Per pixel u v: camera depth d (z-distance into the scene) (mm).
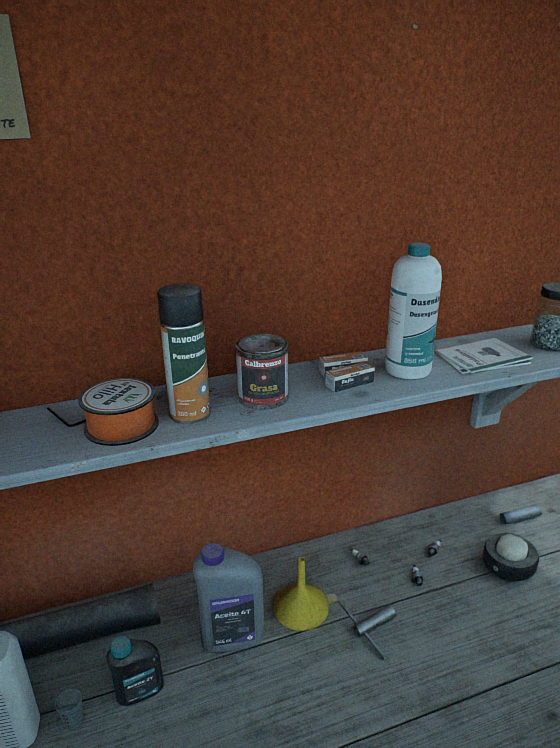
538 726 968
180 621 1159
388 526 1399
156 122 894
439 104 1039
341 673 1056
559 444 1540
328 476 1308
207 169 948
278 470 1252
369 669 1062
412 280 1001
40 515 1101
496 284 1249
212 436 922
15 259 905
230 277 1037
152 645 1003
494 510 1449
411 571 1272
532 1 1020
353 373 1047
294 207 1025
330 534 1377
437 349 1207
